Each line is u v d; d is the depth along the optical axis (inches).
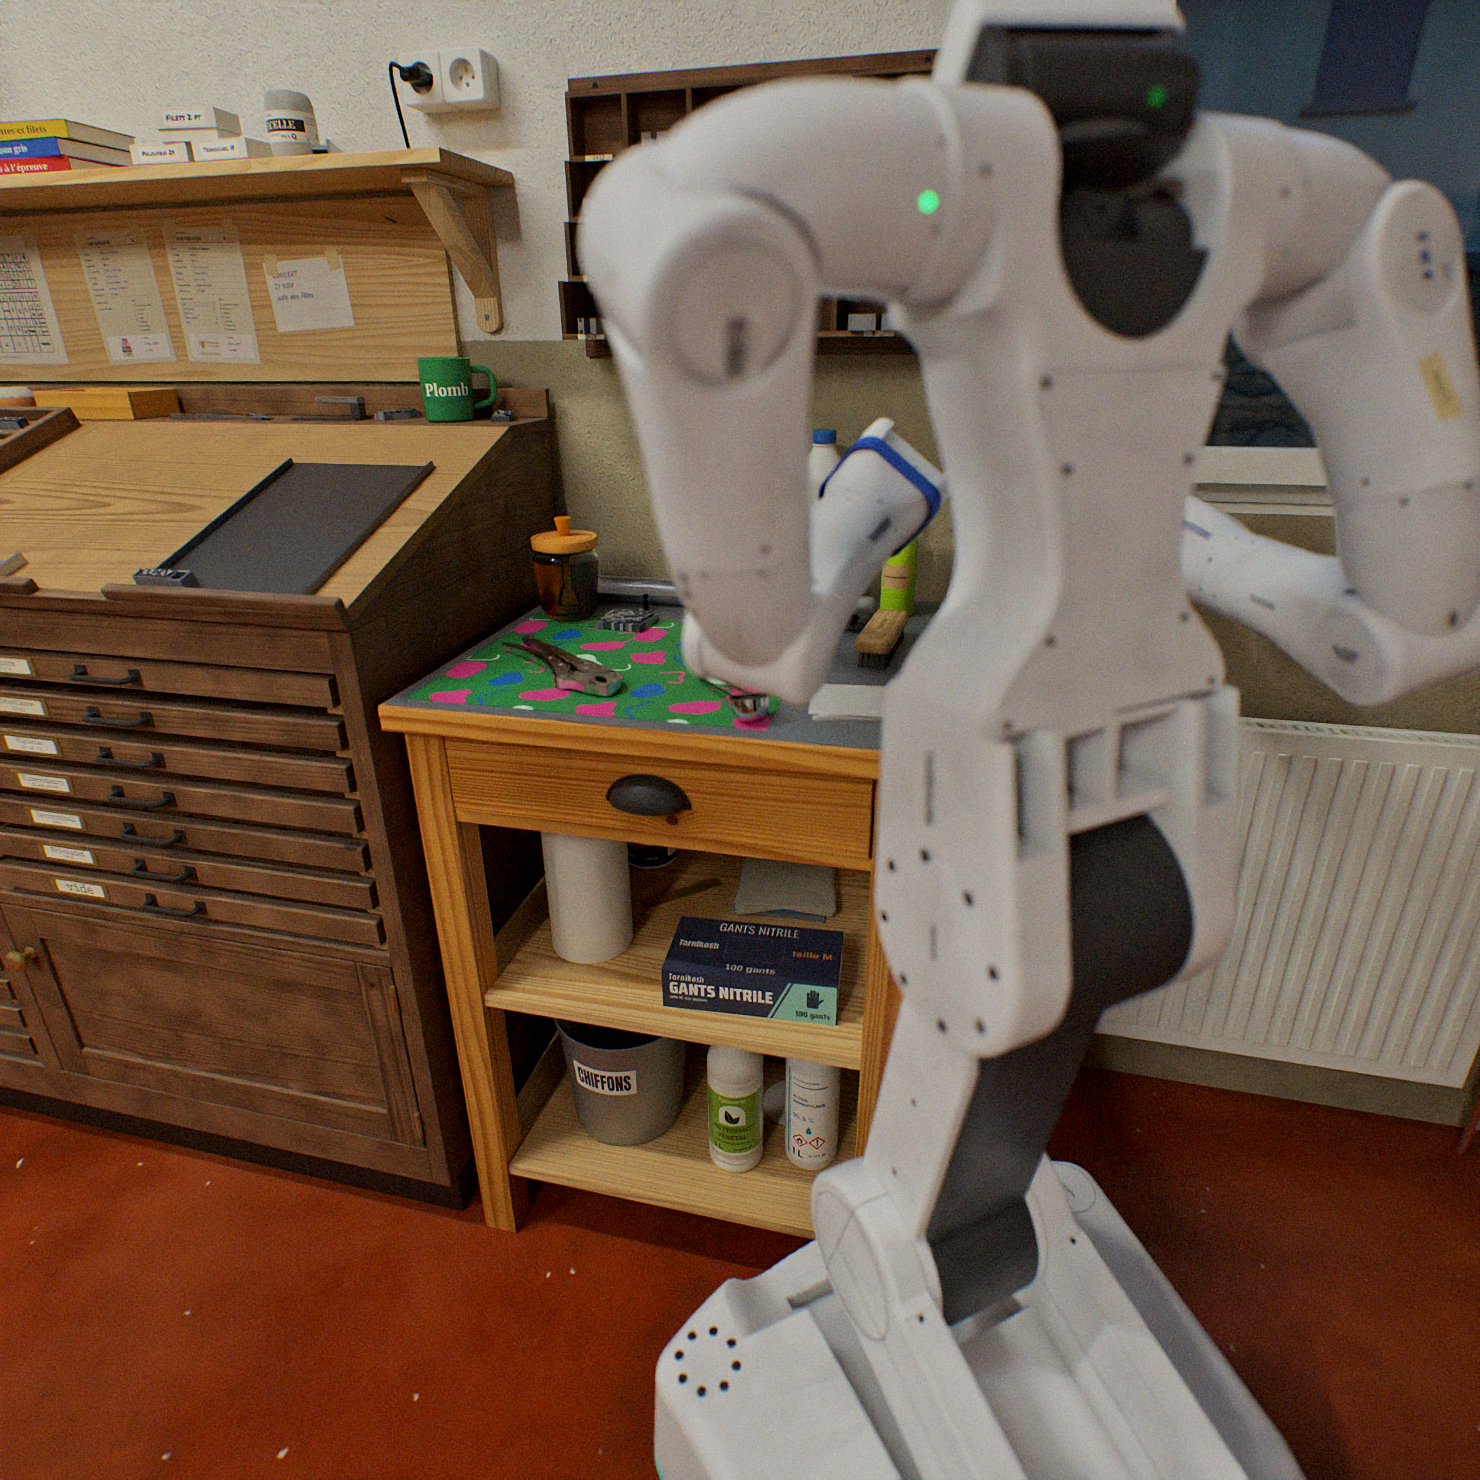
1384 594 24.89
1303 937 56.28
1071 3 19.56
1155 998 60.20
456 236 51.79
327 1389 47.31
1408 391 22.58
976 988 22.55
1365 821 52.54
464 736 40.87
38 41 57.37
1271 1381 47.21
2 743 48.95
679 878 59.00
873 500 30.05
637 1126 53.97
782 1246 54.47
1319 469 51.05
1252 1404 32.75
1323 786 52.36
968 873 22.03
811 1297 39.42
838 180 16.20
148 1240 55.25
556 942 51.55
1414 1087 61.83
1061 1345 32.85
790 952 47.97
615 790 40.71
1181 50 19.52
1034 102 17.91
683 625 52.11
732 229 15.68
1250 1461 31.06
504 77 51.70
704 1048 62.13
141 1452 44.71
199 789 46.86
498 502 52.71
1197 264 20.23
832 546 27.16
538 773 41.91
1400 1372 47.55
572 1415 46.05
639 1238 55.05
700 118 16.34
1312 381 24.06
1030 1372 32.52
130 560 44.99
